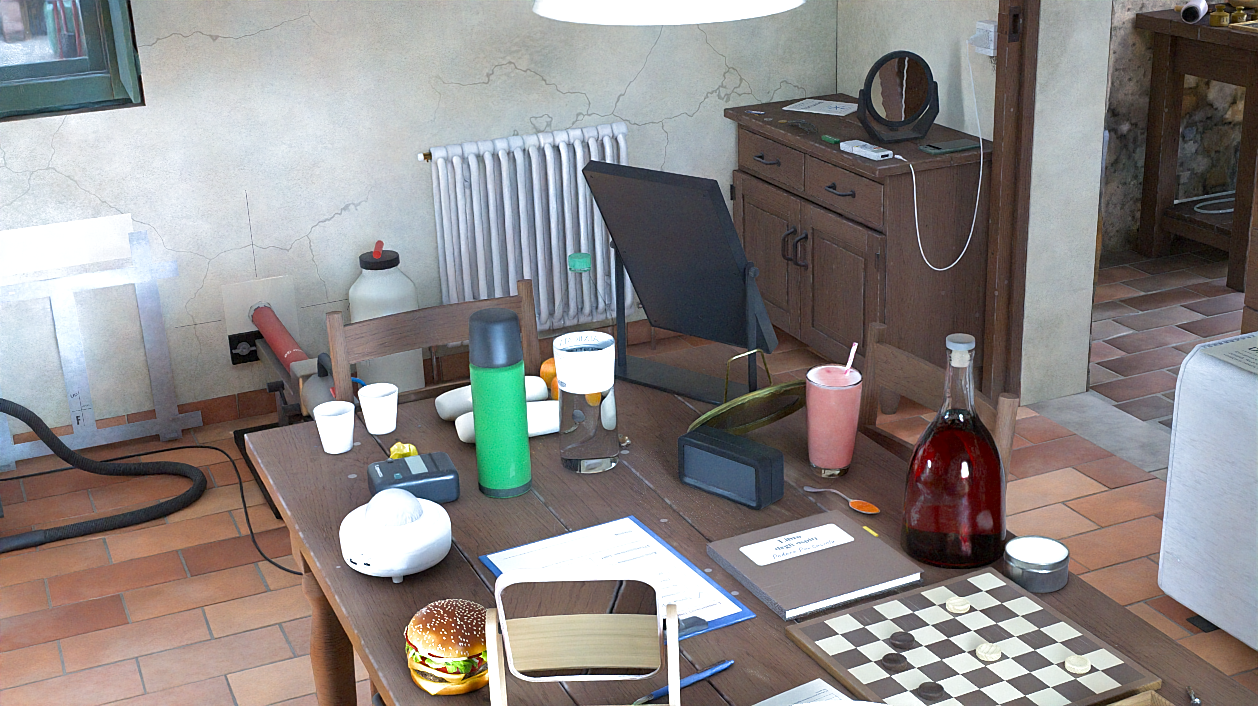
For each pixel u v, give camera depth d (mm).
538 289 4799
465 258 4589
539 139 4602
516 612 1660
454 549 2133
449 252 4563
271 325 4342
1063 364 4477
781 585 1977
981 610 1908
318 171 4471
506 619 1669
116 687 3271
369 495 2301
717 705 1762
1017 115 4165
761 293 4926
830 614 1913
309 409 3789
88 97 4176
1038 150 4209
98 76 4170
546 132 4617
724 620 1927
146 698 3228
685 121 4885
